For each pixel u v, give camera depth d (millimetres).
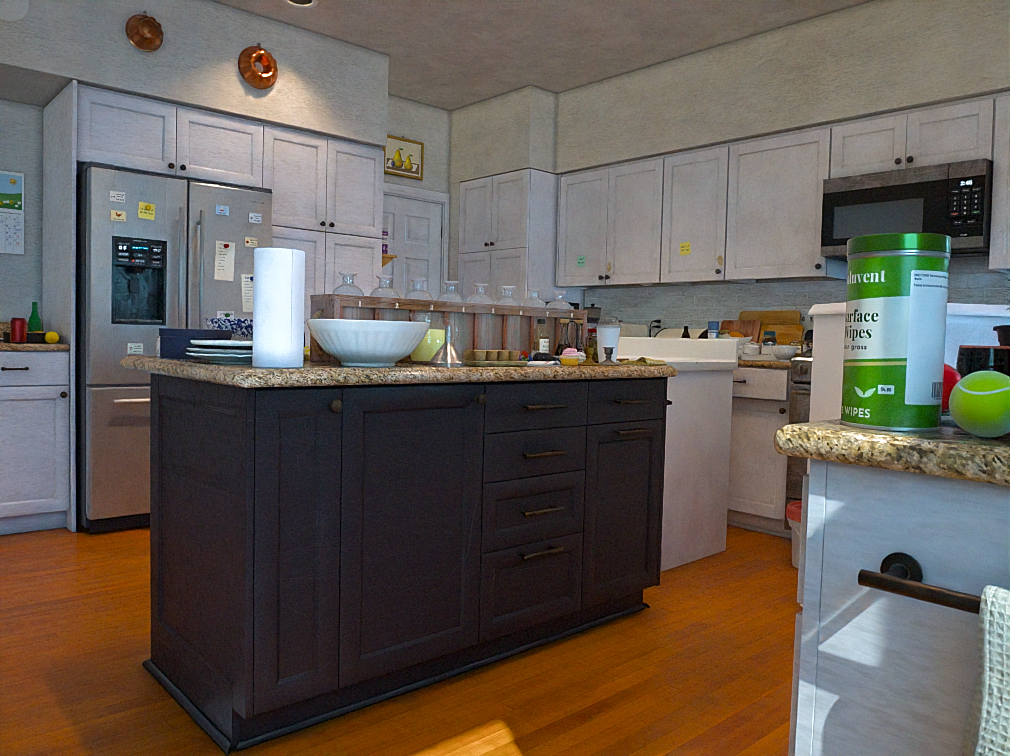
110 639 2425
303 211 4453
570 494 2459
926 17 3599
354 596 1926
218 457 1854
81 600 2763
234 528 1770
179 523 2064
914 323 780
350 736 1886
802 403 3758
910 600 740
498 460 2232
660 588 3092
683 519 3417
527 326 2694
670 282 4784
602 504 2569
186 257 3830
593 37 4375
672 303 5113
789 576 3290
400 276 5692
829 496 800
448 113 5895
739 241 4391
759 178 4292
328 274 4577
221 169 4116
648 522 2741
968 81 3471
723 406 3603
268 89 4234
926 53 3603
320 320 1908
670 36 4326
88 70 3623
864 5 3814
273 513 1767
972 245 3423
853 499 781
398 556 2019
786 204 4174
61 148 3757
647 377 2722
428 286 5870
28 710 1952
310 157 4464
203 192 3867
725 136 4417
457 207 5858
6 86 3718
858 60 3843
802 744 823
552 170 5425
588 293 5665
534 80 5141
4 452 3503
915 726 737
